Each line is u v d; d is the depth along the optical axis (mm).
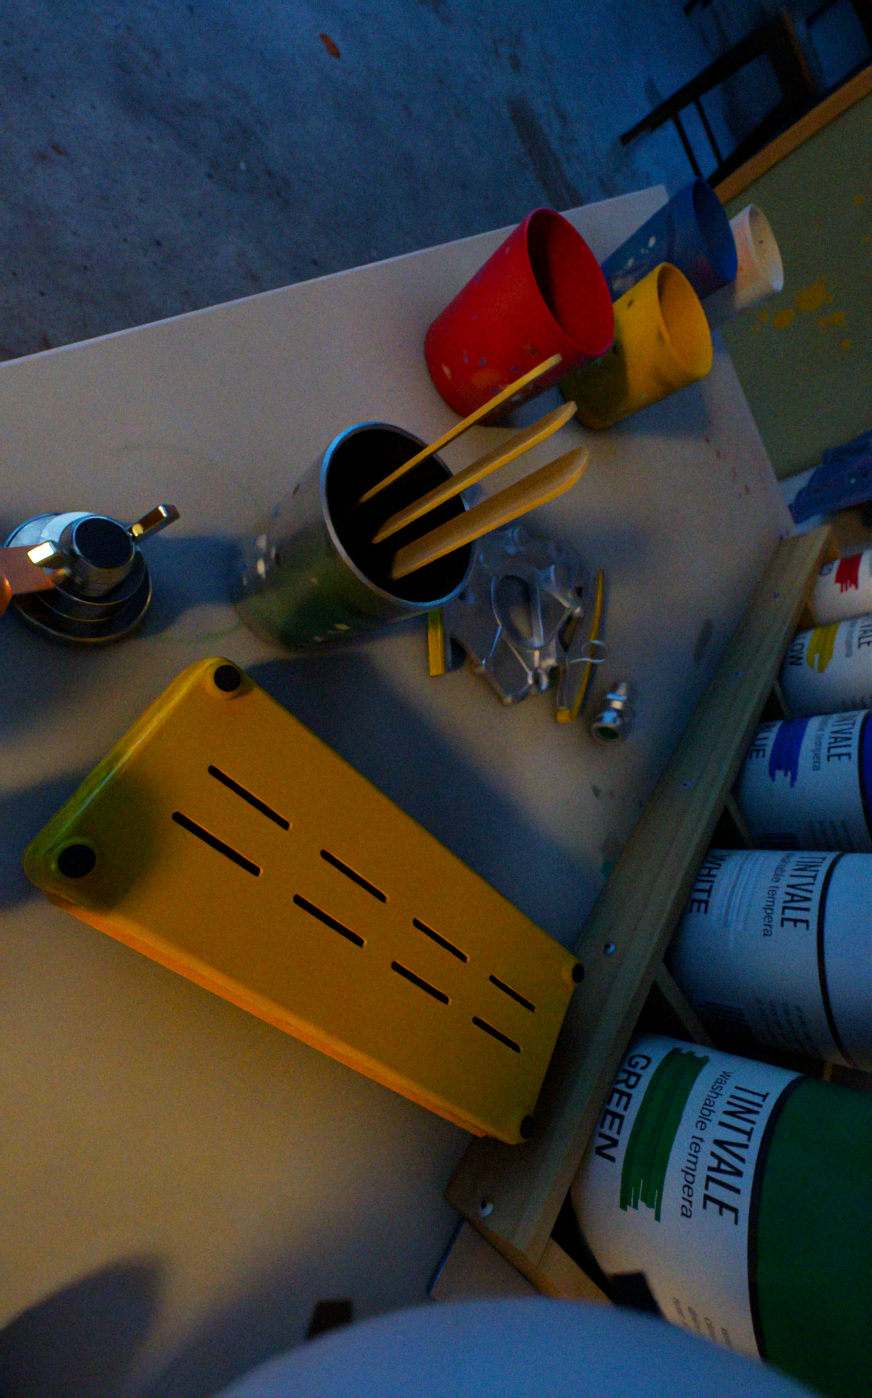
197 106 1280
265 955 192
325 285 299
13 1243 177
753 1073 270
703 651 514
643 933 334
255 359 268
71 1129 190
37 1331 178
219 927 184
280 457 270
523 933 268
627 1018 300
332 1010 204
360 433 195
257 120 1376
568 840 366
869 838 375
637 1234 251
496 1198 261
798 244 1254
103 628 205
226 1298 212
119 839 169
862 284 1239
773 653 493
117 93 1169
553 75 2292
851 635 481
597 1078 280
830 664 482
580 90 2419
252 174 1348
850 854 333
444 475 217
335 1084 249
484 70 1996
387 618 208
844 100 1098
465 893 249
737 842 414
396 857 229
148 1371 195
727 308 531
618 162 2560
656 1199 248
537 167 2134
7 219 1017
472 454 354
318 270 1435
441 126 1810
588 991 322
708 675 515
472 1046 241
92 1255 189
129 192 1160
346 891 213
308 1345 50
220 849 213
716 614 541
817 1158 224
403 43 1745
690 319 409
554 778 365
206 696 190
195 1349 204
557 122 2266
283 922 197
